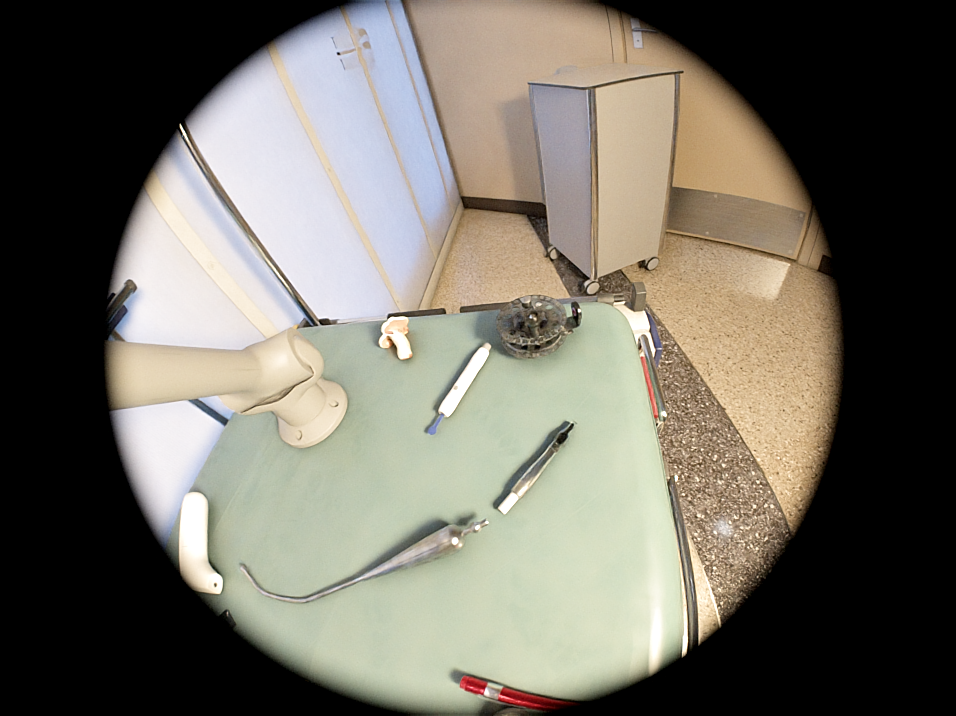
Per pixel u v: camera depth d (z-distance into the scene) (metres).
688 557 0.383
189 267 0.597
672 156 1.159
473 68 1.694
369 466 0.374
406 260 1.574
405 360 0.481
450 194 2.282
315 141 0.963
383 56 1.383
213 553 0.336
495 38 1.494
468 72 1.730
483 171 2.208
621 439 0.324
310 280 0.950
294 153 0.882
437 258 1.967
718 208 1.463
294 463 0.402
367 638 0.254
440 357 0.467
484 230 2.239
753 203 1.334
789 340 1.107
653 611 0.222
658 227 1.387
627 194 1.228
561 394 0.377
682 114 1.277
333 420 0.421
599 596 0.239
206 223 0.631
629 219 1.313
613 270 1.480
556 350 0.422
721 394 1.054
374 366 0.488
